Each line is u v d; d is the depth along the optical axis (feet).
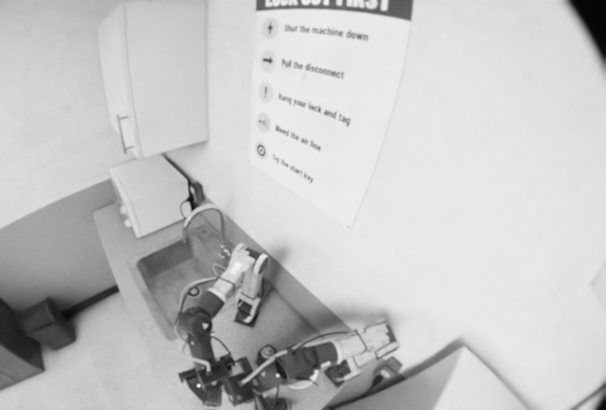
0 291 3.926
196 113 3.034
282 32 1.639
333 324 2.760
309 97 1.788
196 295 4.124
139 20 1.835
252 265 2.183
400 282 1.769
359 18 1.110
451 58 0.813
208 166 3.784
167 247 4.229
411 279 1.666
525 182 0.721
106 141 4.235
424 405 1.034
